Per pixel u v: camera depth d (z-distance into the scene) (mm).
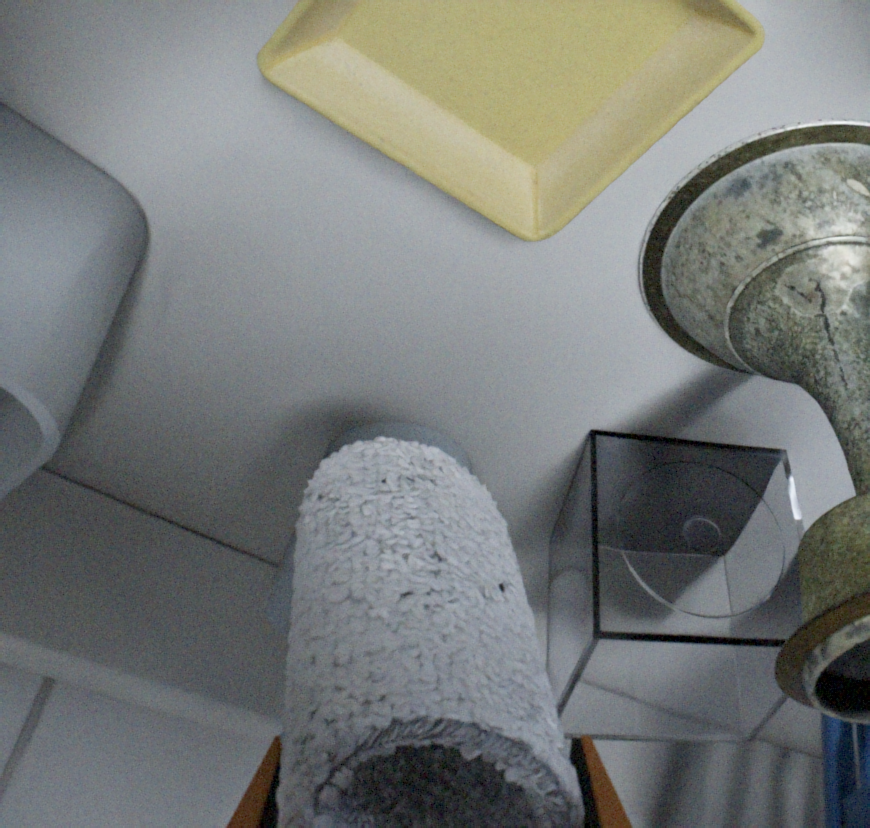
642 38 214
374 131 206
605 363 286
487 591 162
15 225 190
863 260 230
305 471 306
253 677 303
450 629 145
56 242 196
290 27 187
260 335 266
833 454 327
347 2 198
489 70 214
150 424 286
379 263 253
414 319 267
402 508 172
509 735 133
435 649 138
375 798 155
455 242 251
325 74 202
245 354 270
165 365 270
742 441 316
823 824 475
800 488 338
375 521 168
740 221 236
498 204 223
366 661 133
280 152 228
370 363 277
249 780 308
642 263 258
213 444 294
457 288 261
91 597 279
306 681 135
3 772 256
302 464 304
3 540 269
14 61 206
